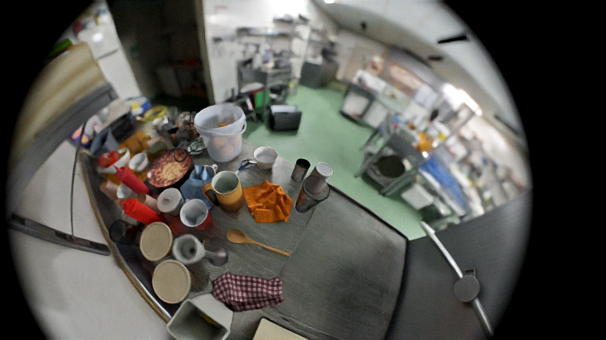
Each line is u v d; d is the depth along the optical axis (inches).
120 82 23.91
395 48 87.72
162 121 24.11
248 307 13.32
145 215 13.01
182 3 39.15
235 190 15.18
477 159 66.54
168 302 9.99
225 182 18.19
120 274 9.31
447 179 43.73
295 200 20.89
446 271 9.14
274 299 13.76
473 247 6.59
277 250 16.65
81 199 10.81
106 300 5.42
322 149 82.23
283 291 14.60
